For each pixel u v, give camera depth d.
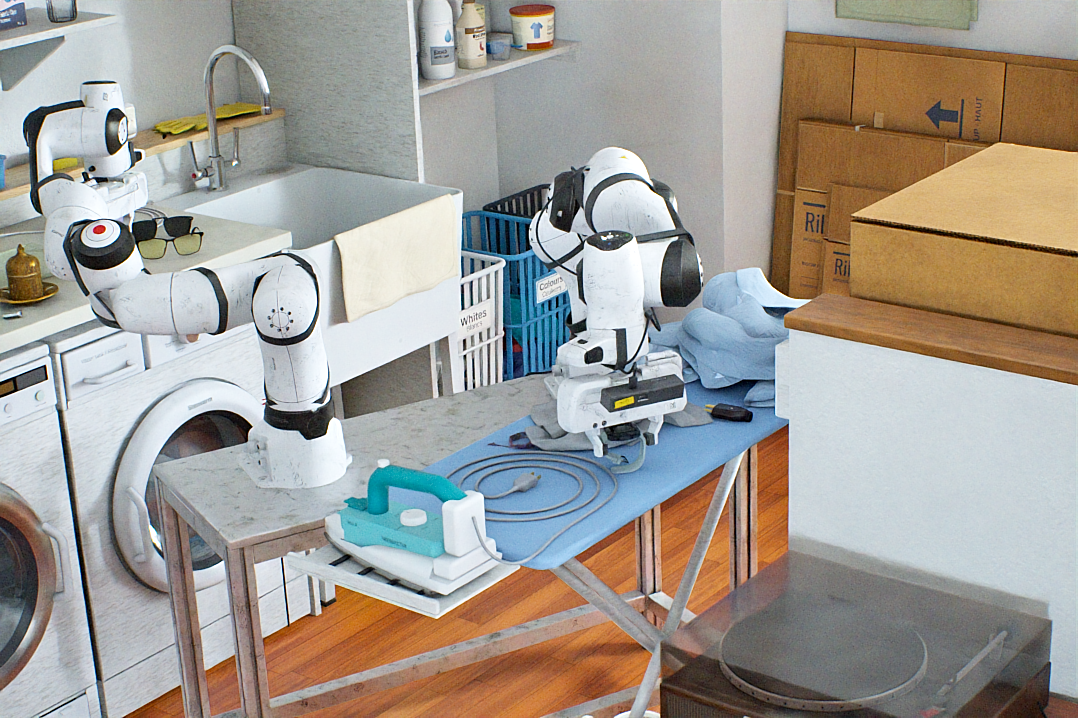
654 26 5.317
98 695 3.934
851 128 5.301
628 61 5.408
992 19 5.063
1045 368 2.618
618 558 4.602
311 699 3.782
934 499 2.809
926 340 2.729
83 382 3.721
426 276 4.411
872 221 2.904
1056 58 4.944
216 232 4.100
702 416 3.076
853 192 5.310
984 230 2.806
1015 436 2.693
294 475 3.380
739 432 3.020
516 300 5.322
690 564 3.283
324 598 4.432
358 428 3.634
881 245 2.892
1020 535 2.736
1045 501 2.694
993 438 2.716
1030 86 4.995
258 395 4.115
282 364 3.311
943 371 2.734
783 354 2.915
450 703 4.002
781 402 2.944
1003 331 2.750
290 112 4.832
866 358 2.808
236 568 3.212
